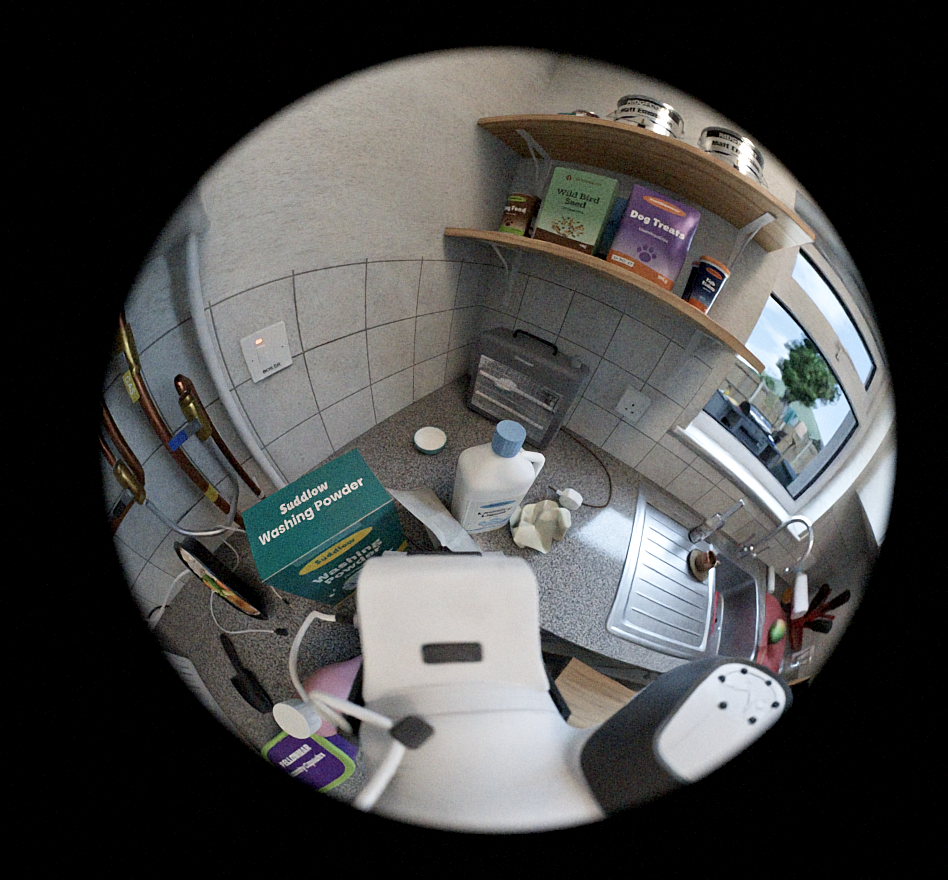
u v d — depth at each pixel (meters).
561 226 0.312
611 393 0.662
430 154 0.210
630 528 0.564
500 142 0.261
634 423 0.667
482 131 0.207
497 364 0.599
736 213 0.140
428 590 0.062
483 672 0.055
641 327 0.509
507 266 0.548
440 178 0.279
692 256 0.323
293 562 0.157
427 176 0.256
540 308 0.632
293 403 0.350
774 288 0.243
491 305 0.706
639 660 0.298
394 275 0.391
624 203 0.289
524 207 0.319
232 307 0.150
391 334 0.491
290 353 0.290
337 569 0.232
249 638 0.149
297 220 0.154
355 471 0.255
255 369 0.237
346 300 0.337
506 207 0.332
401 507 0.474
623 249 0.288
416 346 0.591
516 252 0.555
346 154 0.112
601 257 0.404
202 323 0.101
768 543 0.483
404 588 0.061
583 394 0.716
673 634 0.343
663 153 0.113
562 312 0.606
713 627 0.445
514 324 0.706
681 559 0.513
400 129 0.120
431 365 0.698
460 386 0.847
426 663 0.051
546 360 0.531
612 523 0.565
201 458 0.181
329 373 0.399
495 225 0.514
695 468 0.606
